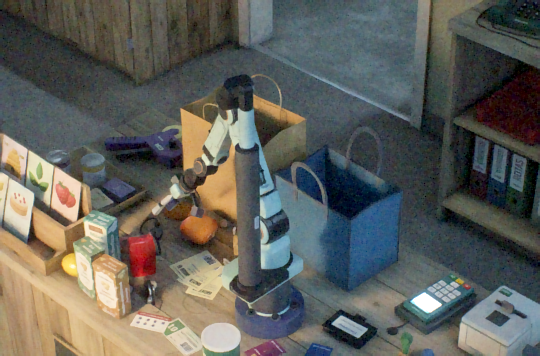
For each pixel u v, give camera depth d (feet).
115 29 18.207
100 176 11.355
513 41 13.741
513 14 13.988
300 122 10.528
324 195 9.835
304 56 19.313
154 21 18.318
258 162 8.668
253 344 9.727
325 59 19.233
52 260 10.389
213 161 9.682
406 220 15.901
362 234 10.020
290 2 20.786
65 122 17.847
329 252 10.172
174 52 18.932
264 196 9.238
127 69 18.820
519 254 15.317
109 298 9.906
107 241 10.256
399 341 9.739
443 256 15.303
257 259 9.148
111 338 9.911
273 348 9.684
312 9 20.576
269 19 19.577
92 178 11.332
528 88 15.503
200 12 18.987
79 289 10.276
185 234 10.674
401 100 18.246
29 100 18.347
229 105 8.484
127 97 18.382
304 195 10.074
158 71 18.838
